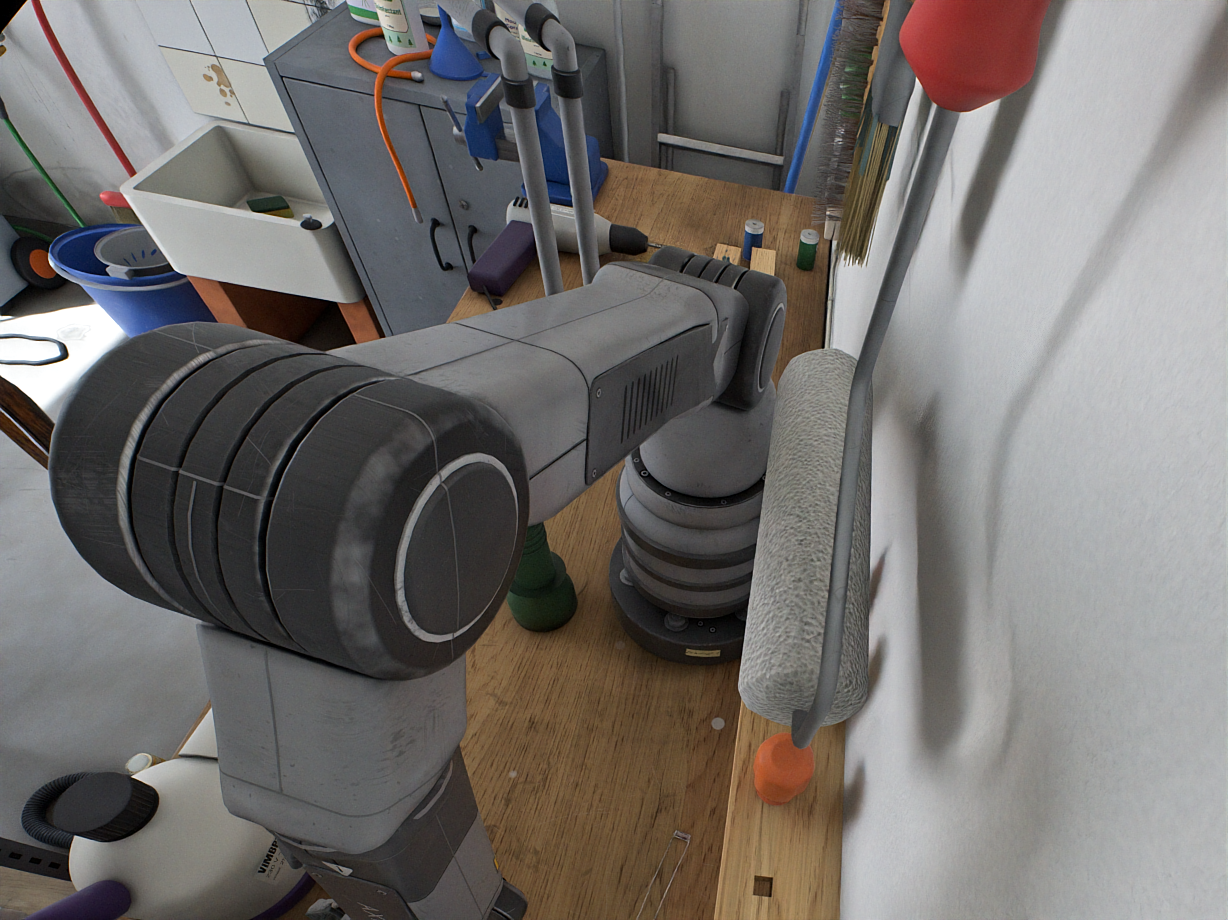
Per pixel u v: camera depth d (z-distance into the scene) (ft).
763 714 0.805
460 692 0.731
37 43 5.610
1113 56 0.570
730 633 2.246
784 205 4.230
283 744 0.606
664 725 2.195
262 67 5.659
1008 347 0.725
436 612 0.555
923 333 1.159
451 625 0.587
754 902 1.170
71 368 6.398
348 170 4.979
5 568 5.205
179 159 5.660
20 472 5.694
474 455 0.549
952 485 0.864
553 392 0.709
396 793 0.661
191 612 0.526
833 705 0.759
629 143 5.913
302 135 4.807
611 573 2.312
